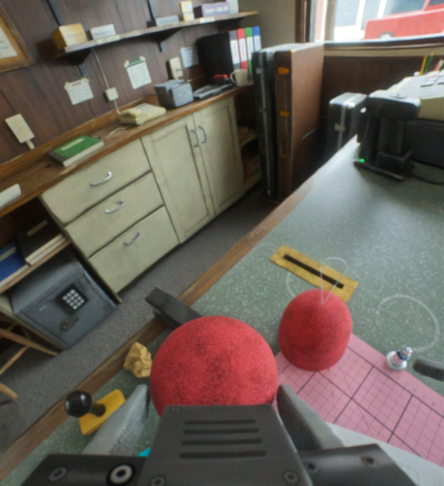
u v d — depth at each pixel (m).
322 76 1.485
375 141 0.538
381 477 0.057
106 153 1.037
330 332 0.221
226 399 0.125
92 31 0.911
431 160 0.524
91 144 1.037
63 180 0.964
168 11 1.254
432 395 0.229
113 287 1.407
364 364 0.267
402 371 0.252
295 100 1.317
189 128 1.332
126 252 1.379
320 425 0.099
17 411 1.091
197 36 1.455
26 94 0.980
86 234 1.150
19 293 1.094
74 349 1.318
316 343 0.225
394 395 0.237
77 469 0.059
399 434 0.212
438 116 0.473
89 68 1.118
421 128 0.501
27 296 1.071
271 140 1.589
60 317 1.191
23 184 0.938
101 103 1.247
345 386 0.254
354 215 0.455
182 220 1.615
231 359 0.141
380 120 0.511
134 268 1.471
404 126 0.463
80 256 1.552
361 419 0.228
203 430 0.051
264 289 0.373
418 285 0.328
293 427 0.115
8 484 0.232
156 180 1.328
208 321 0.165
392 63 1.172
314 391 0.258
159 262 1.706
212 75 1.601
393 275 0.348
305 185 0.550
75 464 0.061
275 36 1.513
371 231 0.419
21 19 0.870
